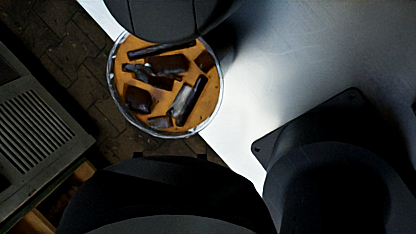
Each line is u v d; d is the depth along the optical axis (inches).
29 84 56.53
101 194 4.67
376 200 12.23
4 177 45.09
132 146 62.69
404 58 13.91
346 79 14.79
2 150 47.21
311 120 14.80
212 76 11.54
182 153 60.34
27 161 48.78
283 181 13.85
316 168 13.04
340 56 14.54
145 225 3.20
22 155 48.77
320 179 12.37
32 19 59.08
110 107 61.05
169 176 4.25
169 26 8.09
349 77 14.73
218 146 17.59
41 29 59.28
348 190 11.71
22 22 59.82
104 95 60.50
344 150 12.78
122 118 61.18
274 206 14.41
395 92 14.45
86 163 60.65
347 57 14.48
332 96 15.20
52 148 52.69
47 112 55.83
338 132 13.37
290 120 16.09
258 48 15.34
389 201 12.98
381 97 14.66
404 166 14.56
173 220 3.25
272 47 15.16
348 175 12.50
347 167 12.79
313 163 13.18
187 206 3.45
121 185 4.72
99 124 63.01
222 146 17.53
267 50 15.26
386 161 12.52
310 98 15.49
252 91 16.10
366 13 13.72
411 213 12.93
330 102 15.10
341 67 14.68
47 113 55.72
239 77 16.03
